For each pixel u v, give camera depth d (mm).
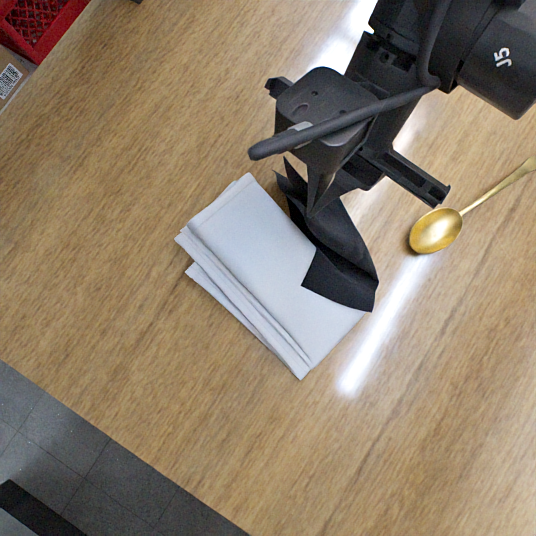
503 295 427
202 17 477
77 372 416
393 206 442
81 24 476
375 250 435
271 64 468
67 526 1085
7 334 422
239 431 407
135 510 1108
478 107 460
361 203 443
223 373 416
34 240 437
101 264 433
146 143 454
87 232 438
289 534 393
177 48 471
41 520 1053
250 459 403
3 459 1128
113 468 1125
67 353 419
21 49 1116
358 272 429
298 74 466
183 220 440
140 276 431
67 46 472
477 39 160
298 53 470
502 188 421
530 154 451
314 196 294
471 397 412
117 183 447
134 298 428
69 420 1144
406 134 455
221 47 471
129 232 438
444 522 394
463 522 394
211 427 408
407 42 182
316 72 179
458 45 167
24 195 445
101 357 418
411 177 245
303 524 394
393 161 247
